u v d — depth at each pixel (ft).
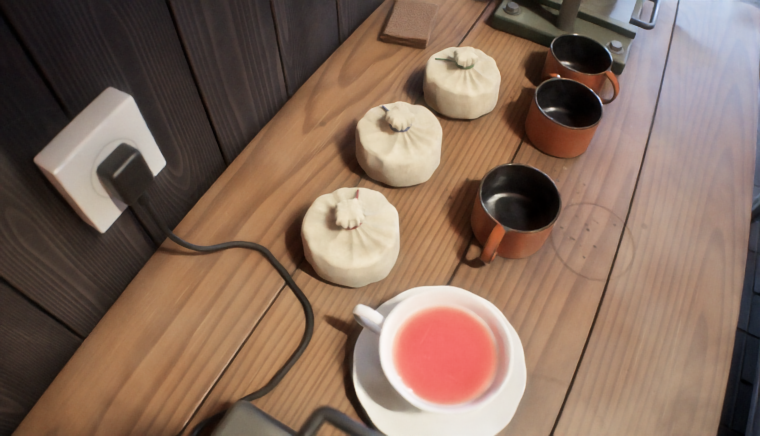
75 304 1.402
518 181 1.672
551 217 1.596
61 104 1.097
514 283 1.562
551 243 1.637
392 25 2.187
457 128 1.915
